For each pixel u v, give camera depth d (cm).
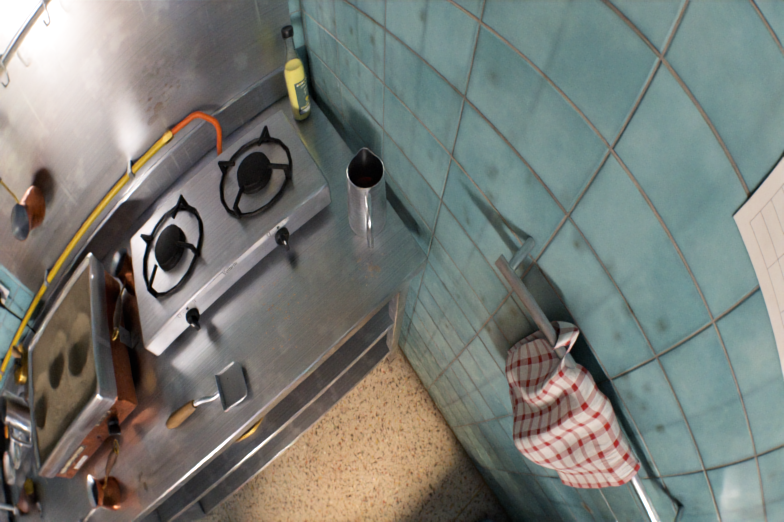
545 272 39.1
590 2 17.3
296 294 58.7
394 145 62.1
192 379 50.5
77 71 30.6
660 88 15.0
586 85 22.0
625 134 20.3
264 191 58.7
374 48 50.7
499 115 34.4
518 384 45.9
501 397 69.5
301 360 53.8
